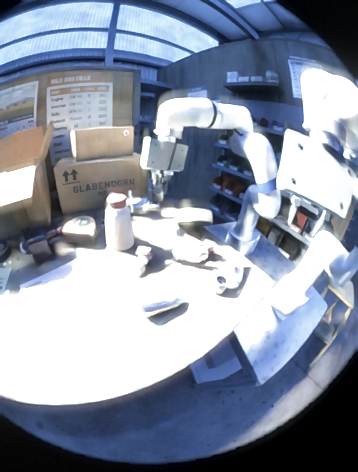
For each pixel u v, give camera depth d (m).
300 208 0.942
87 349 0.139
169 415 0.301
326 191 0.108
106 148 0.454
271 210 0.368
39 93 0.391
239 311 0.189
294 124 0.767
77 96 0.484
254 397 0.264
